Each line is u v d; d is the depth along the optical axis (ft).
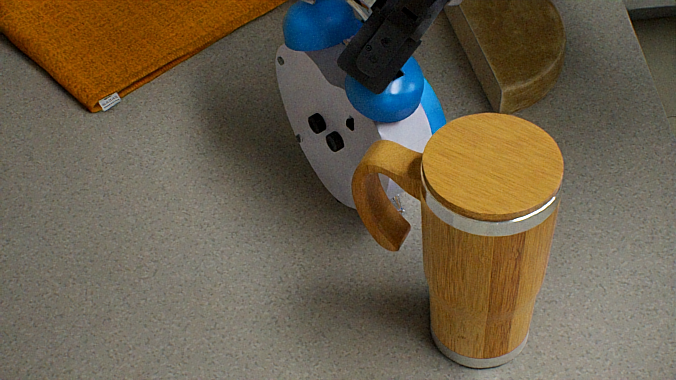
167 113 3.270
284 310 2.872
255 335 2.831
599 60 3.353
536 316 2.845
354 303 2.879
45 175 3.146
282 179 3.119
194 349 2.811
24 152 3.196
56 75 3.314
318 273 2.935
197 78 3.348
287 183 3.110
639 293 2.878
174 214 3.057
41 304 2.899
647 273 2.912
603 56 3.362
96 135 3.227
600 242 2.972
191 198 3.087
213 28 3.404
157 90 3.323
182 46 3.362
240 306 2.881
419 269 2.935
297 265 2.951
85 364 2.794
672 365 2.756
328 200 3.073
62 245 3.005
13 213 3.071
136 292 2.913
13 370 2.789
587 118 3.223
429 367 2.767
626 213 3.025
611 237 2.980
